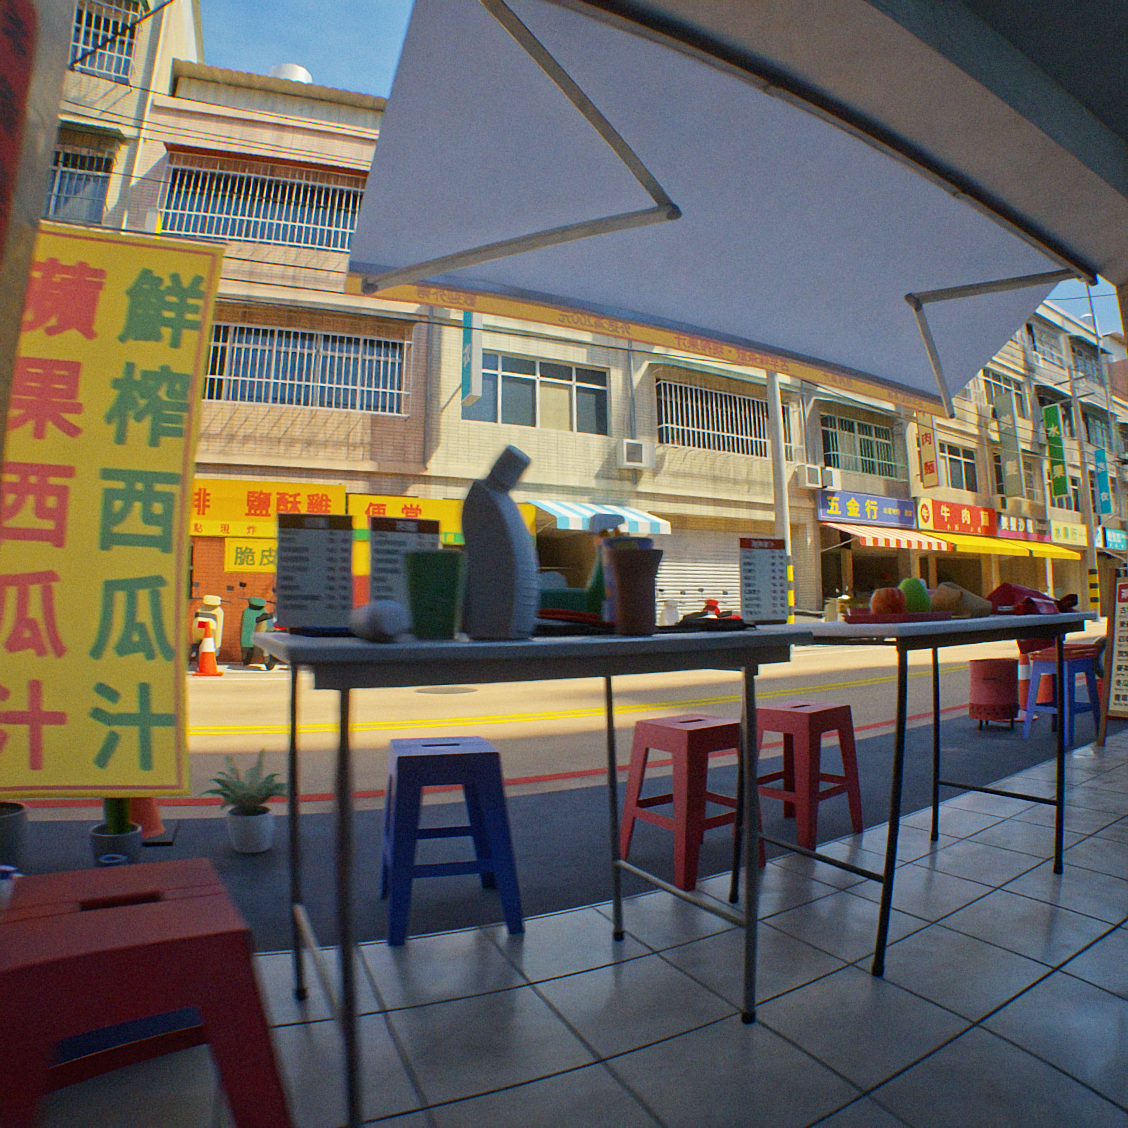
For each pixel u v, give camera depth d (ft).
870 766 9.887
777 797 6.709
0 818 5.052
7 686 4.287
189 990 1.759
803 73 7.388
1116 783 7.276
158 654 4.897
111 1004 1.622
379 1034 3.397
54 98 3.899
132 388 4.917
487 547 2.906
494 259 9.117
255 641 3.802
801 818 6.409
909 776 9.014
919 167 8.844
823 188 9.553
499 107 7.633
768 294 11.289
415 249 9.217
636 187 8.997
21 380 4.470
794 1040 3.226
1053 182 8.948
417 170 8.145
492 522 2.904
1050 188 9.103
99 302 4.792
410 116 7.489
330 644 2.370
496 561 2.882
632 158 8.296
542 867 6.359
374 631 2.555
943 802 7.538
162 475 5.011
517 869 6.305
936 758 6.304
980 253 11.140
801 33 6.722
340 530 4.031
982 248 11.048
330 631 3.181
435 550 2.993
